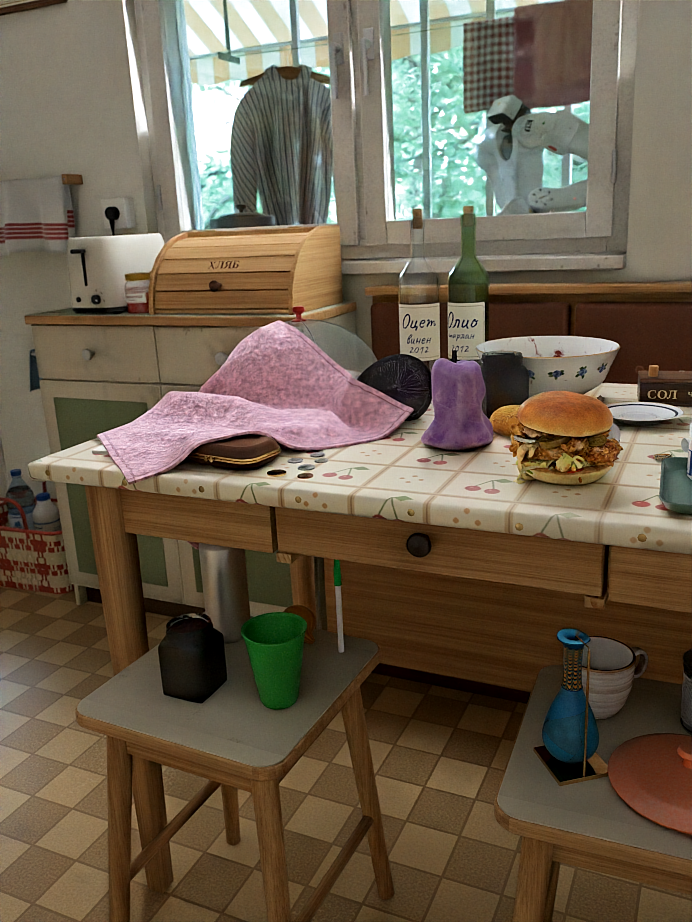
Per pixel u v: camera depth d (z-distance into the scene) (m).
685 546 0.775
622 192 1.814
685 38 1.648
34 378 2.264
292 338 1.383
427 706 1.811
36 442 2.720
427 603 1.804
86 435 2.171
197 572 2.138
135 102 2.224
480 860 1.372
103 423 2.135
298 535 1.046
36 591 2.496
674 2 1.640
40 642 2.181
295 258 1.833
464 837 1.424
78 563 2.315
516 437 0.930
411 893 1.311
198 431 1.122
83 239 2.028
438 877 1.341
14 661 2.090
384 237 2.051
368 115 1.985
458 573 0.965
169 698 1.078
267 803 0.981
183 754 0.981
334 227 1.987
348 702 1.181
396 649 1.871
